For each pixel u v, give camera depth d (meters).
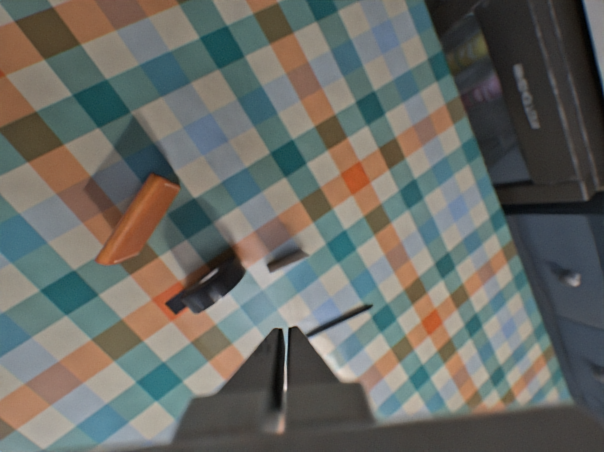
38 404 0.276
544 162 0.451
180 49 0.285
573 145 0.404
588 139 0.415
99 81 0.264
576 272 0.540
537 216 0.536
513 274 0.505
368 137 0.371
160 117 0.285
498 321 0.505
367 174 0.377
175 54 0.283
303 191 0.348
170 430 0.324
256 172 0.325
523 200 0.527
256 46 0.310
